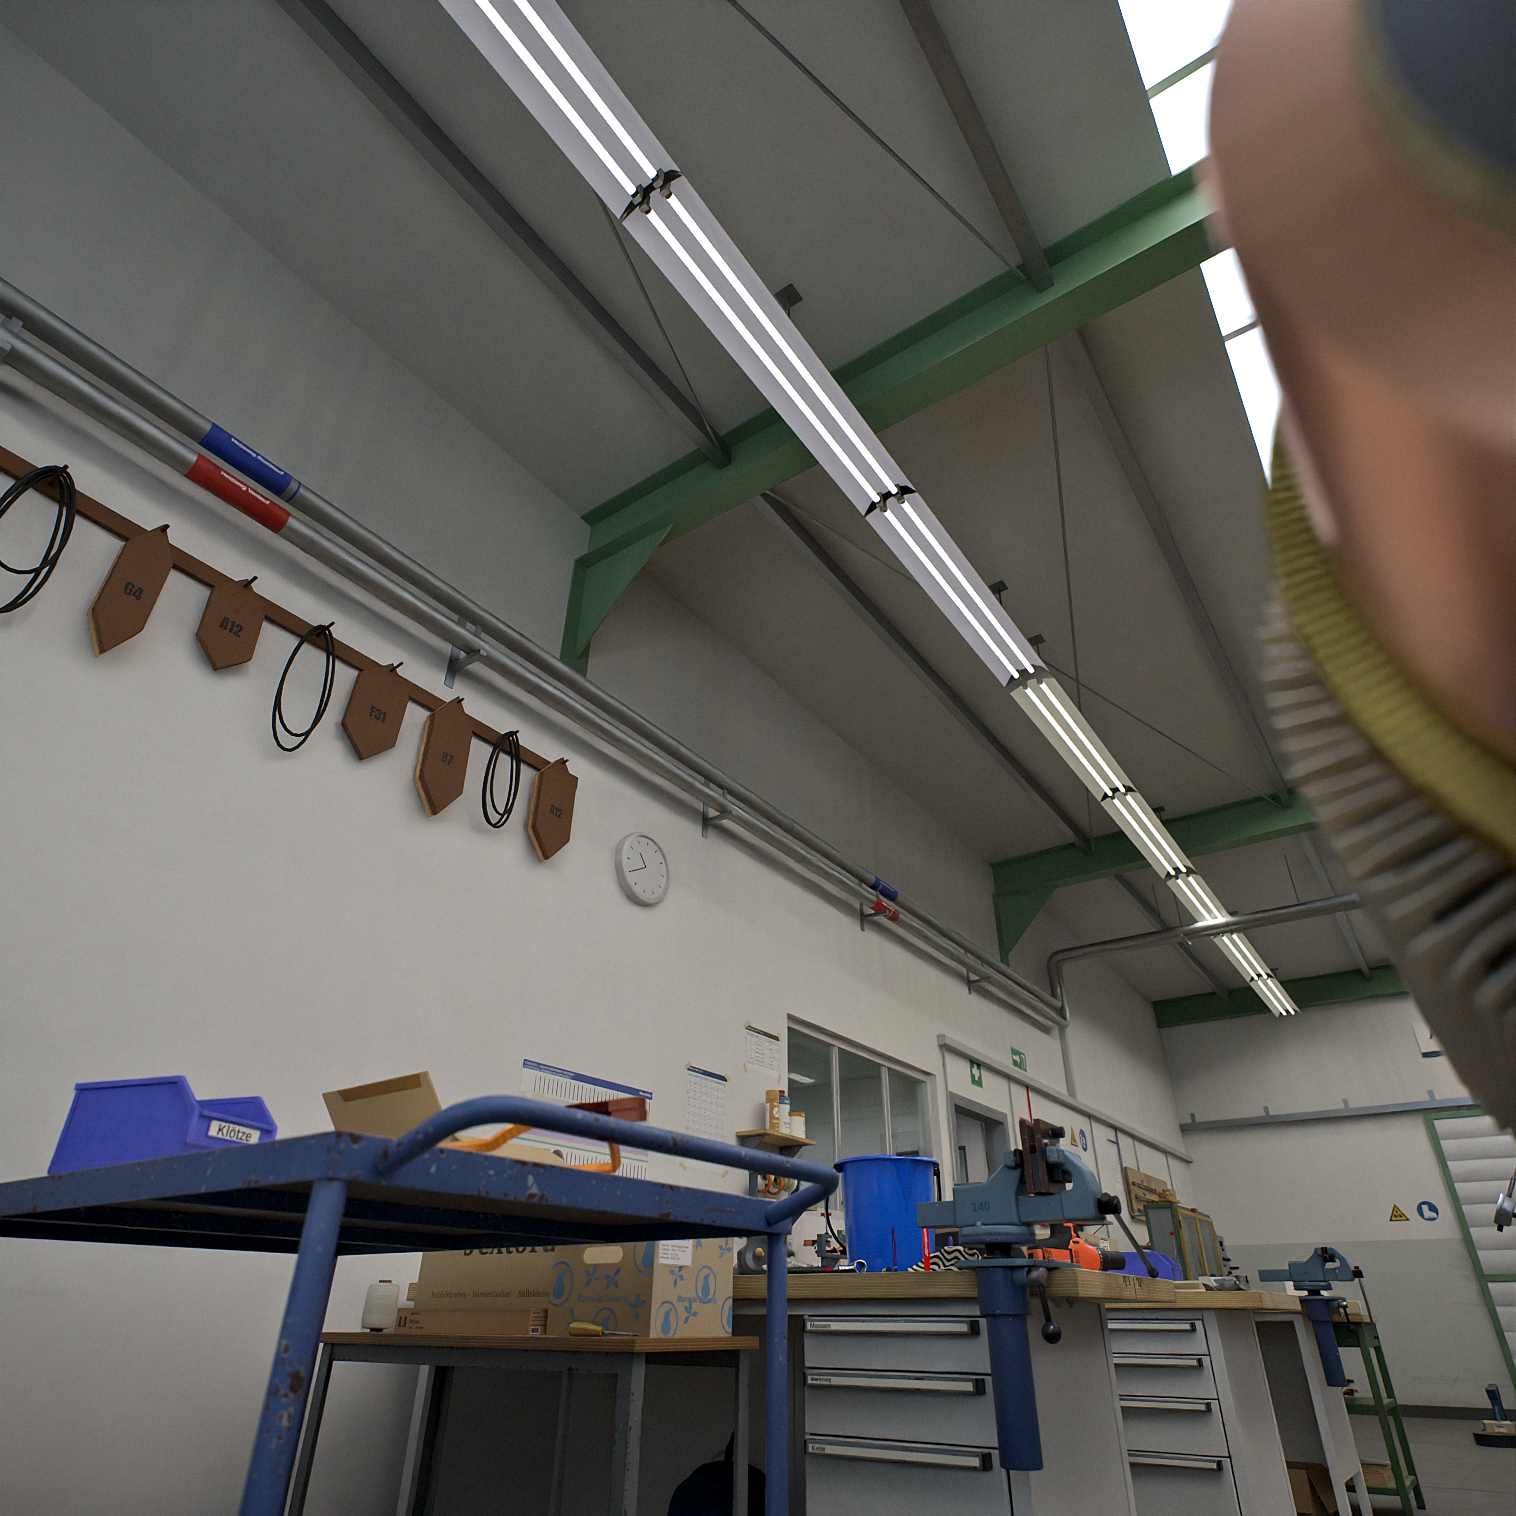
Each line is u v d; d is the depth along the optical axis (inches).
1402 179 6.50
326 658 125.12
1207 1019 445.58
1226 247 7.30
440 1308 84.53
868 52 116.83
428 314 147.71
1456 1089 386.18
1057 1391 76.73
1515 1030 11.33
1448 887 12.01
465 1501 105.25
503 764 148.30
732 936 186.10
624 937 159.96
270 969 108.58
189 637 112.00
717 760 200.08
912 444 169.05
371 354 150.27
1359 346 6.17
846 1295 79.44
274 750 116.84
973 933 293.04
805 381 139.54
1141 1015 438.04
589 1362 70.92
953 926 281.31
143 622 104.84
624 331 149.24
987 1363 72.37
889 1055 225.56
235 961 105.59
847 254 138.99
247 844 110.58
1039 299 138.47
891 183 130.27
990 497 179.81
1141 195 131.00
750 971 187.74
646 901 164.74
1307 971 420.67
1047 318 134.78
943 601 179.50
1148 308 146.10
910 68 118.30
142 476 112.94
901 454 171.01
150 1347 88.89
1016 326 135.89
